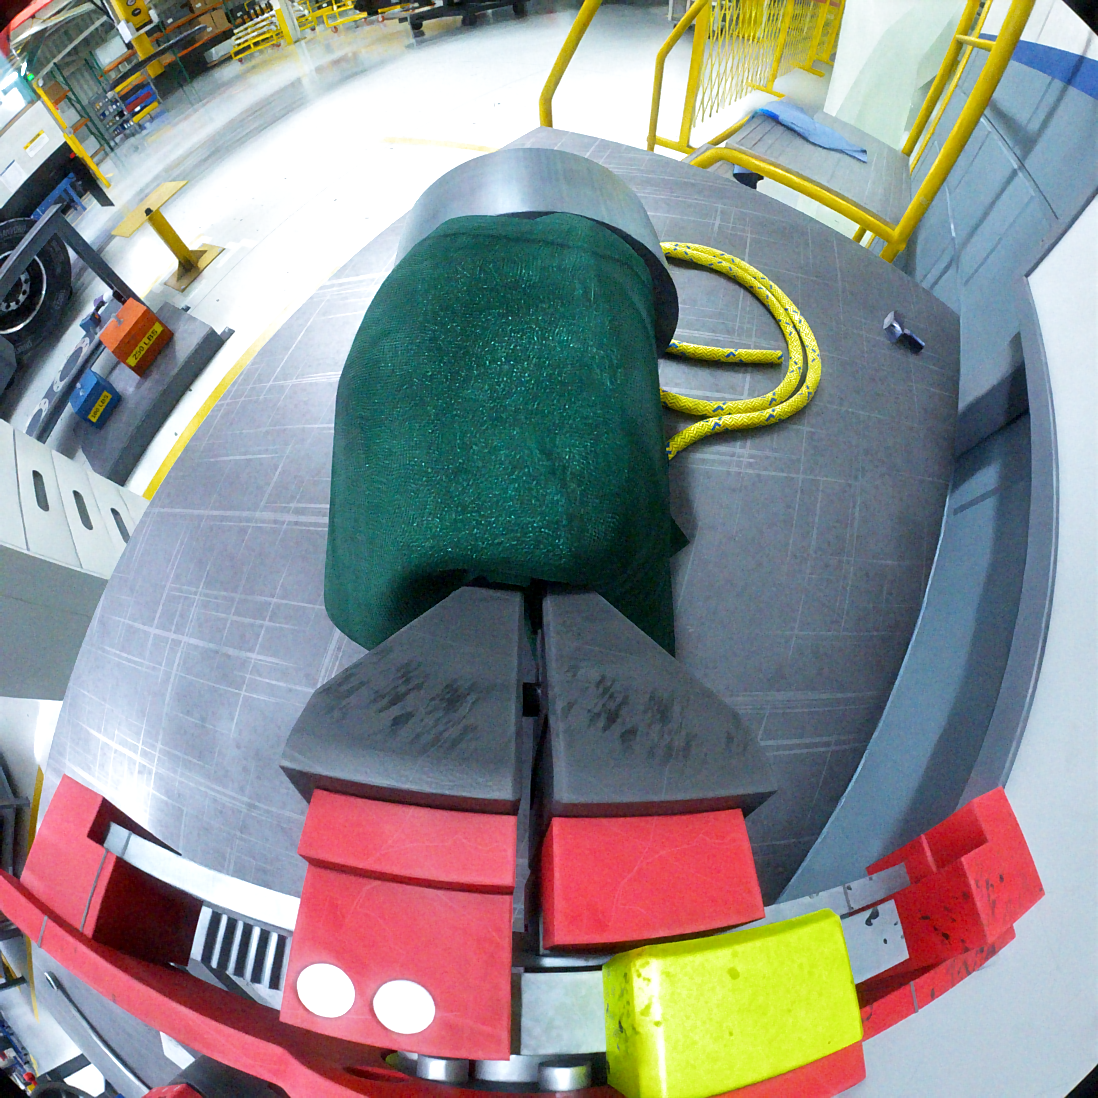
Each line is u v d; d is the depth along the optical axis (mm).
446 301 86
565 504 78
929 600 273
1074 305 100
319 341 234
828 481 196
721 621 182
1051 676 86
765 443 202
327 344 233
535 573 79
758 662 176
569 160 116
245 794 168
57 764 168
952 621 229
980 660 184
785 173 507
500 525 77
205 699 181
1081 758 57
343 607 103
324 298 245
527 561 77
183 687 183
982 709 163
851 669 172
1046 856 51
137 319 1128
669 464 201
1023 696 94
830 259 240
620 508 84
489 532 76
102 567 622
